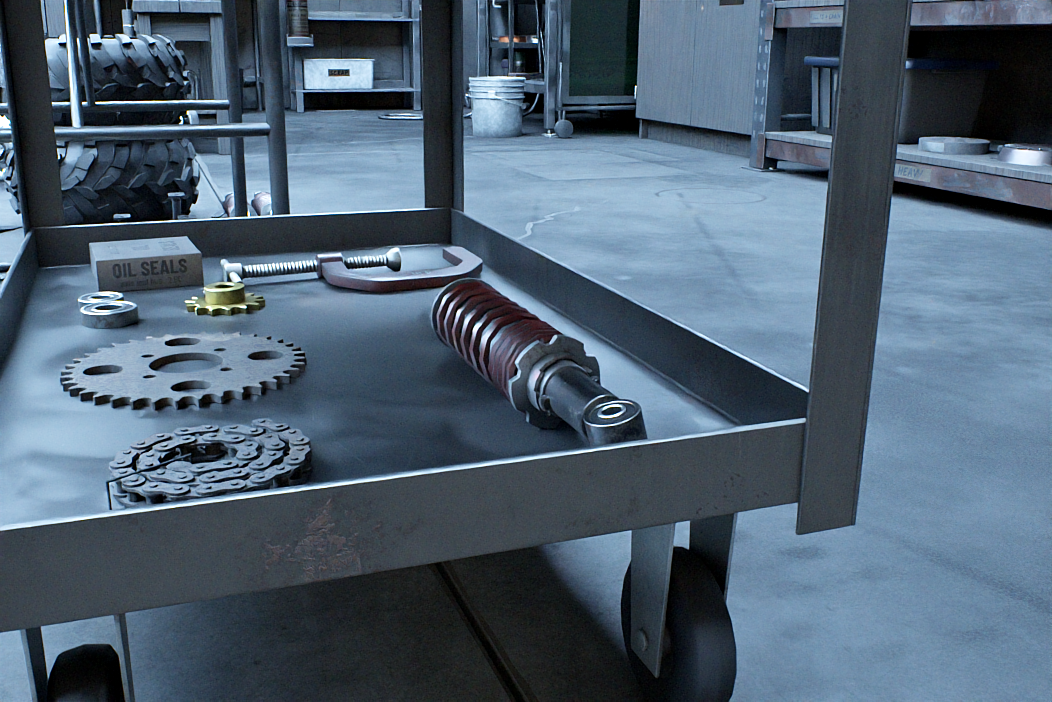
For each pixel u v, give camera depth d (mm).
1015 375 1223
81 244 1003
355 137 4188
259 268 934
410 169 3148
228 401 633
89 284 933
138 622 686
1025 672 639
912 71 2721
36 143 968
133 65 1997
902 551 793
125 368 675
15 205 2096
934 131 2820
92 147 2011
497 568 763
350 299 886
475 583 741
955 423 1064
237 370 674
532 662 647
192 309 840
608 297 760
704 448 478
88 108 1801
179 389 651
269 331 786
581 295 807
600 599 722
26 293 873
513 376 586
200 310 831
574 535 467
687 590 553
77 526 387
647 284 1669
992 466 955
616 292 748
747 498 495
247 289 918
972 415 1088
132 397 621
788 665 646
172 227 1028
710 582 560
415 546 440
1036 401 1133
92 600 397
